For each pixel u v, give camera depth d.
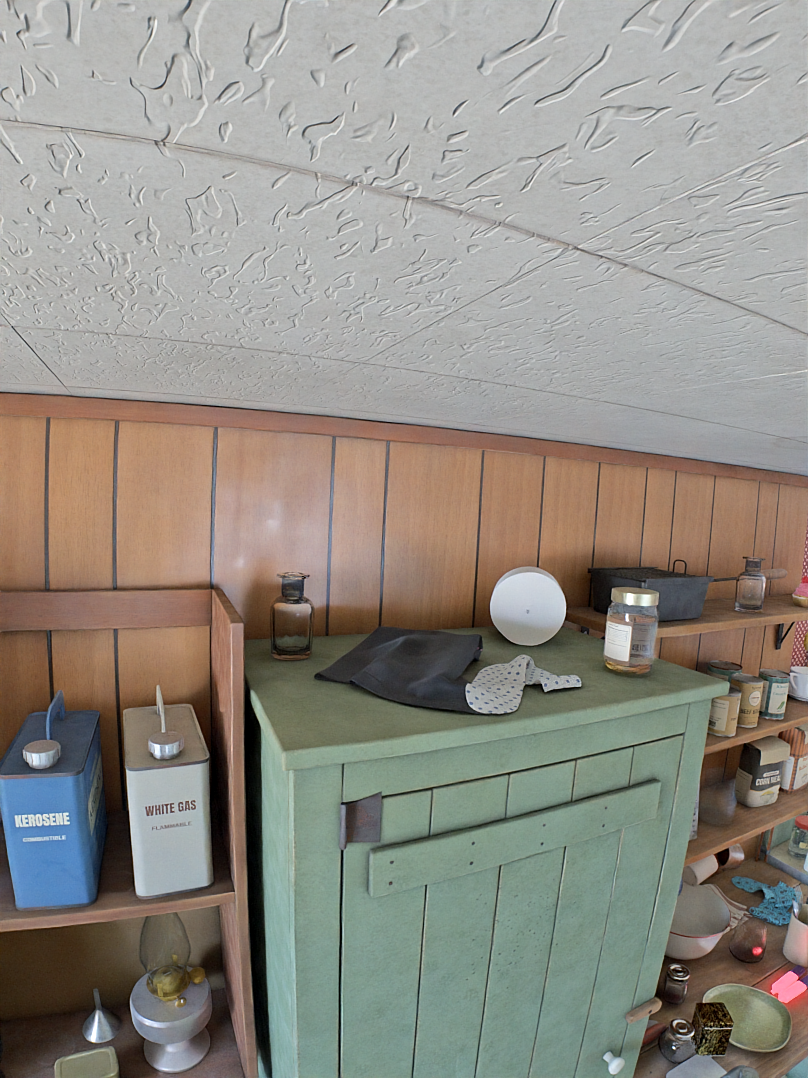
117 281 0.345
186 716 0.851
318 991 0.609
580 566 1.249
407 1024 0.668
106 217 0.255
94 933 0.880
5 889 0.656
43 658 0.832
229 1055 0.837
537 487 1.179
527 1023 0.761
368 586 1.047
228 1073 0.801
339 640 0.988
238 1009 0.792
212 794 0.964
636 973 0.854
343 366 0.590
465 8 0.130
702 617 1.181
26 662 0.822
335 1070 0.631
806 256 0.252
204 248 0.297
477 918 0.693
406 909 0.646
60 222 0.257
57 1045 0.795
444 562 1.107
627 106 0.165
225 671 0.744
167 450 0.881
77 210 0.246
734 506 1.456
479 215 0.252
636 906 0.826
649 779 0.797
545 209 0.242
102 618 0.841
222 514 0.927
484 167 0.211
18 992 0.828
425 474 1.071
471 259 0.303
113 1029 0.842
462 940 0.687
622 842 0.790
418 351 0.515
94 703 0.870
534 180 0.218
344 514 1.014
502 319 0.407
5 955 0.817
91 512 0.843
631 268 0.297
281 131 0.191
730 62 0.137
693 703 0.819
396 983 0.653
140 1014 0.776
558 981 0.775
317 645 0.947
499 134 0.188
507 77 0.157
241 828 0.719
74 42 0.137
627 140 0.184
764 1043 0.988
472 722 0.647
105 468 0.845
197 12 0.131
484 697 0.701
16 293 0.358
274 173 0.220
